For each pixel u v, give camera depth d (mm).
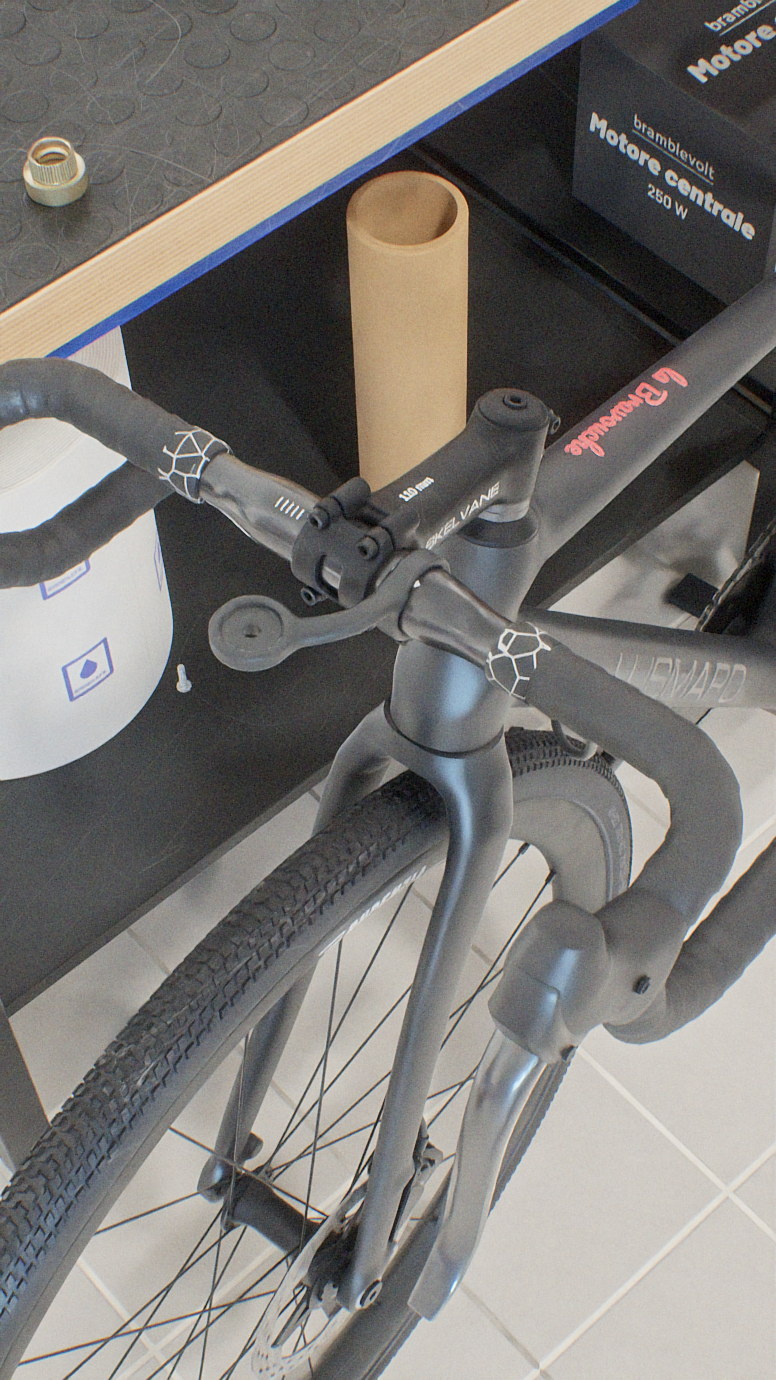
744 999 1753
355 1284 1246
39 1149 975
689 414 1098
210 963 1001
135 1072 977
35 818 1634
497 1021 728
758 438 1843
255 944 1008
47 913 1586
